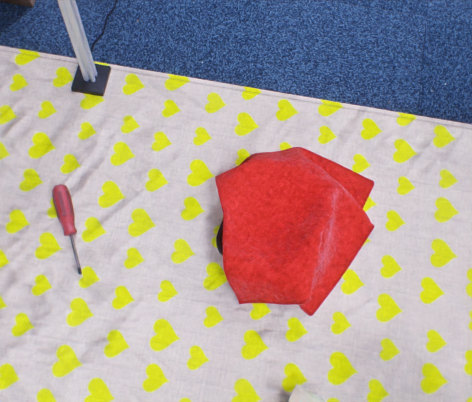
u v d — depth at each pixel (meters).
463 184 1.258
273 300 1.136
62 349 1.139
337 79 2.169
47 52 2.191
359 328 1.158
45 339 1.144
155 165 1.263
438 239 1.218
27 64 1.338
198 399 1.112
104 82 1.312
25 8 2.251
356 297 1.178
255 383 1.123
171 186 1.248
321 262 1.146
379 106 2.136
